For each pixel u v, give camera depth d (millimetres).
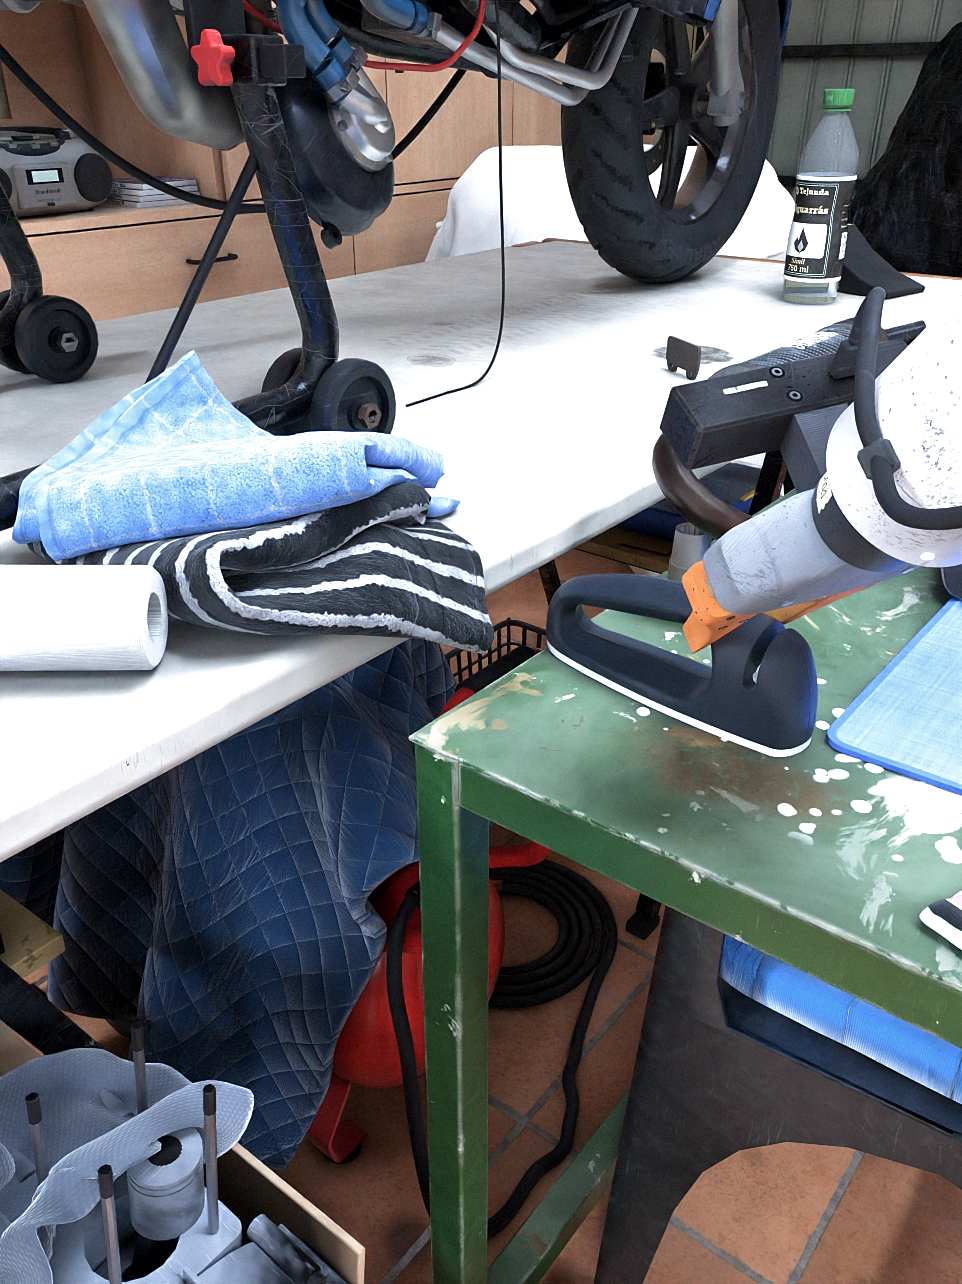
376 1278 1052
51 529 621
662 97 1411
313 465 584
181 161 2196
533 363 1140
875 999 477
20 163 1872
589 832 550
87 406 988
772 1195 1130
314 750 941
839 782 571
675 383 1067
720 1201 1123
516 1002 1341
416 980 1031
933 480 379
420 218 2611
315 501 591
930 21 3073
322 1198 1125
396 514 640
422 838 640
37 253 1895
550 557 751
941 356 359
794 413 481
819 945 485
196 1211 606
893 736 604
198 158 2162
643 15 1276
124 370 1105
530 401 1009
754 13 1487
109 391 1034
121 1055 1286
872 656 694
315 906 1015
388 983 927
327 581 594
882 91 3205
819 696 650
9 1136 637
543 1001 1348
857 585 506
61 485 623
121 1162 568
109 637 523
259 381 1071
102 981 1204
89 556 630
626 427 936
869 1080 748
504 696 649
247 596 569
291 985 1043
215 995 1035
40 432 916
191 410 732
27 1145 638
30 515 638
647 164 1542
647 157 1537
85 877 1157
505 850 1074
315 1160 1163
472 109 2646
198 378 733
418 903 974
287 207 747
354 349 1195
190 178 2190
